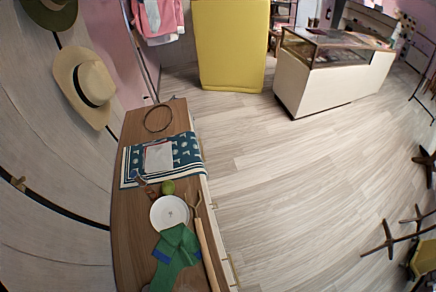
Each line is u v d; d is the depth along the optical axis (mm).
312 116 1709
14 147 145
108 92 530
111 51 851
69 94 394
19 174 141
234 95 2045
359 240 694
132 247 400
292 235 879
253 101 1944
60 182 288
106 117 628
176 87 2256
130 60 1208
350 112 1712
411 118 1490
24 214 110
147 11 616
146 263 362
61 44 358
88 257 245
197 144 770
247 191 1176
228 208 1085
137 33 1463
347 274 521
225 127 1671
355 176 1114
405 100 1829
